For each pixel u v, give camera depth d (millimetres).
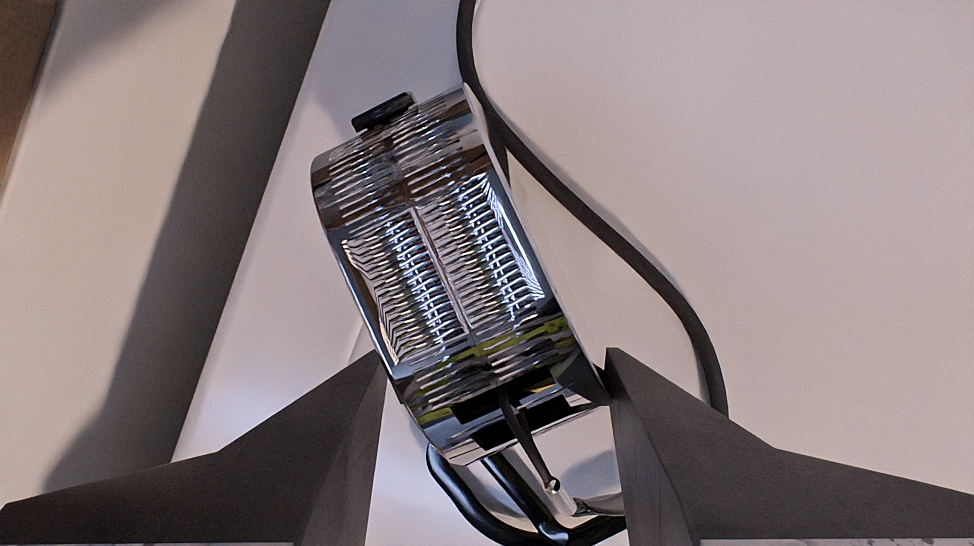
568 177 163
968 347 153
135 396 219
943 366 154
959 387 154
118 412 213
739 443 94
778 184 157
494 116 161
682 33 158
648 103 160
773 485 83
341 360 172
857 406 157
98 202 170
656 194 161
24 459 179
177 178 197
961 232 153
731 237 159
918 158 153
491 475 168
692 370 161
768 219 158
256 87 220
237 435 176
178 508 79
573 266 164
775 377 159
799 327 158
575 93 162
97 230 173
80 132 156
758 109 157
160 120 181
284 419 102
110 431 213
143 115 174
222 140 212
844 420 157
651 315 162
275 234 172
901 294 155
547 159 163
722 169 158
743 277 159
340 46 169
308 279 172
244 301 174
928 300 154
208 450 177
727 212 159
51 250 161
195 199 210
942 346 154
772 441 159
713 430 98
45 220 156
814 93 155
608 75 161
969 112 151
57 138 150
